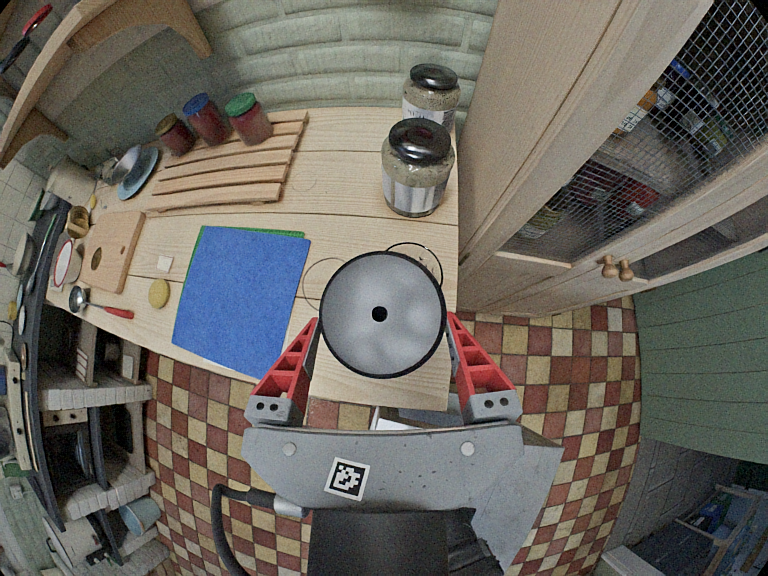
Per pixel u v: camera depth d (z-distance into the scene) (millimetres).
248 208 436
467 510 353
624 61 70
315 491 73
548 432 1034
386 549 51
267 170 421
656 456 887
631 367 1068
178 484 1001
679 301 771
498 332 1166
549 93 155
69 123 304
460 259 504
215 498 71
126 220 433
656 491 801
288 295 389
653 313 972
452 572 213
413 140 286
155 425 1091
